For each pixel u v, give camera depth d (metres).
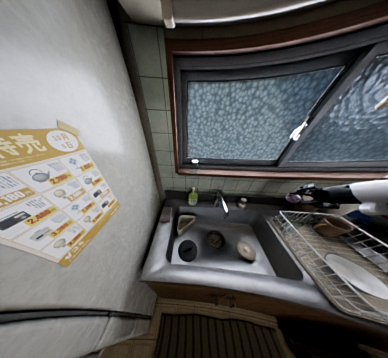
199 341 0.868
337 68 0.522
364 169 0.732
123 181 0.413
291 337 0.885
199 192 0.855
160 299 1.010
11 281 0.197
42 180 0.209
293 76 0.528
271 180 0.749
